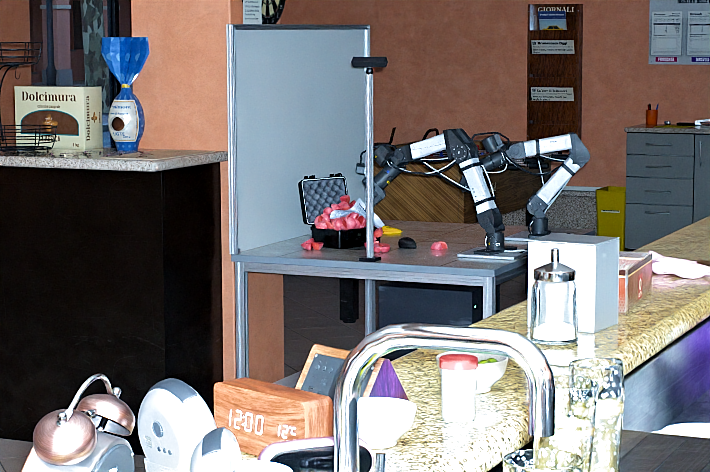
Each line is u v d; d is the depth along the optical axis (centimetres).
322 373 196.1
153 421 162.5
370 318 710.2
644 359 242.1
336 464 135.6
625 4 1145.5
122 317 605.8
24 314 624.1
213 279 629.8
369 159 576.3
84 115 635.0
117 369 609.4
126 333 605.9
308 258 588.1
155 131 640.9
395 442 181.1
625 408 233.5
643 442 206.5
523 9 1176.7
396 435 179.0
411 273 572.6
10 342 628.4
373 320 711.0
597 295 247.9
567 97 1160.4
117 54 628.0
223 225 633.0
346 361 134.3
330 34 668.4
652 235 1106.3
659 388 250.8
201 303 622.3
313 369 197.5
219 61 625.5
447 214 845.5
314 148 659.8
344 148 686.1
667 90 1140.2
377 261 579.7
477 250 591.2
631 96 1151.2
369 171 576.9
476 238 642.4
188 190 609.5
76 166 593.5
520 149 634.4
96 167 590.1
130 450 141.7
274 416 174.1
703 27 1123.7
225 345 638.8
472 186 594.5
